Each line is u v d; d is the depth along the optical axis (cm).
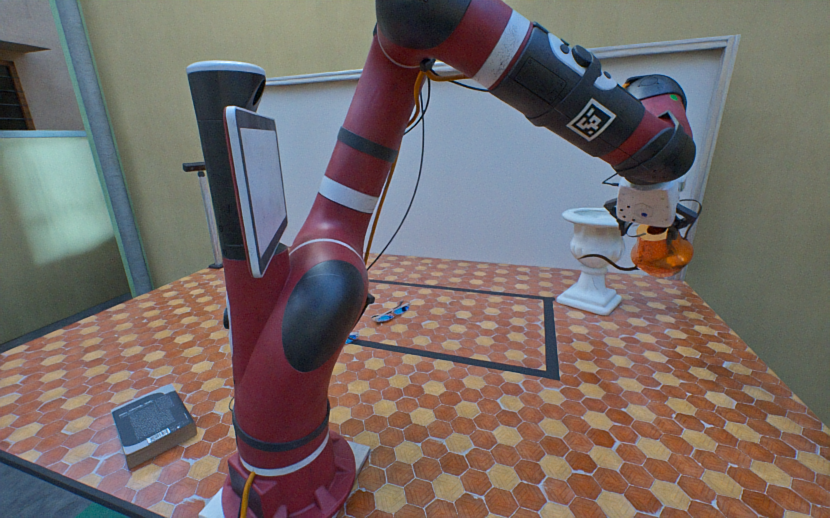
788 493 57.0
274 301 47.3
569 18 134.6
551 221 147.9
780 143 127.7
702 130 123.4
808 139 125.2
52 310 303.2
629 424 71.2
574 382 83.4
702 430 69.3
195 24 179.5
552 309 117.6
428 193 161.0
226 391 83.8
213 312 122.3
